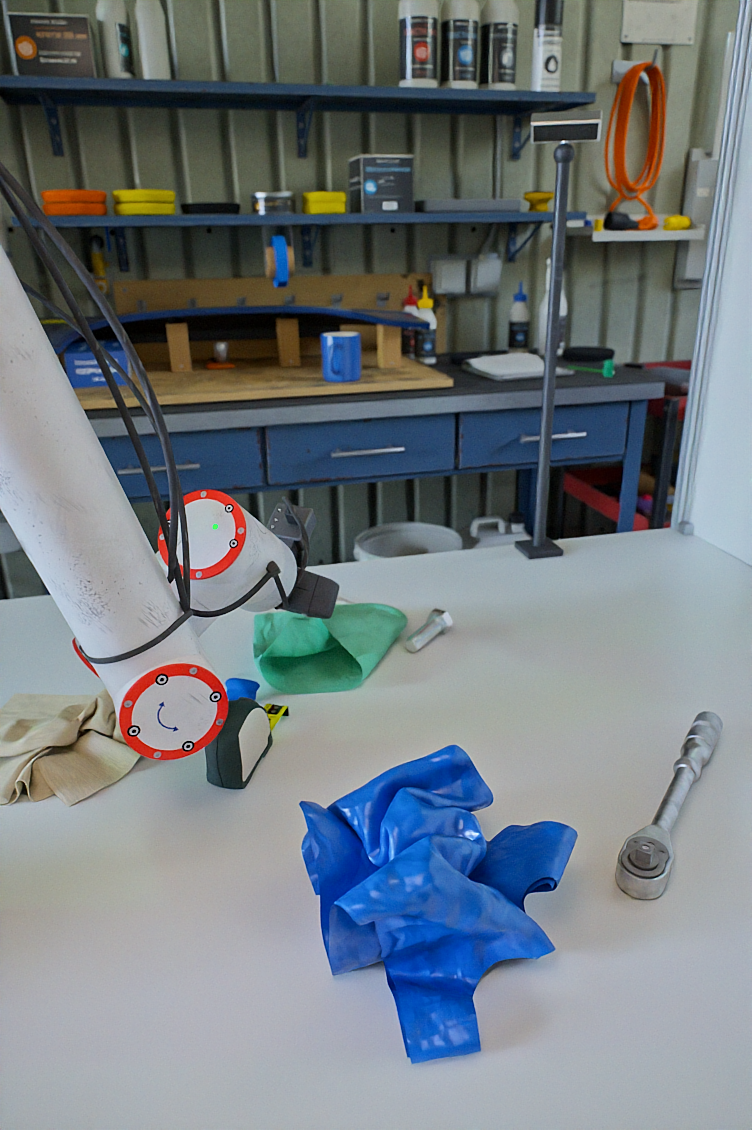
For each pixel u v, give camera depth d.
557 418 1.732
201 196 1.911
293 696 0.885
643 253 2.263
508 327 2.143
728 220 1.172
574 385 1.695
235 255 1.989
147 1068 0.490
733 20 2.079
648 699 0.869
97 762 0.775
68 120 1.796
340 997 0.534
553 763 0.766
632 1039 0.503
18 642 1.015
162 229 1.915
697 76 2.119
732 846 0.659
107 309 0.459
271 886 0.626
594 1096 0.470
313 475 1.637
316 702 0.873
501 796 0.722
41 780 0.739
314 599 0.829
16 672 0.944
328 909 0.582
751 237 1.134
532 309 2.234
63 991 0.541
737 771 0.751
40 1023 0.519
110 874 0.640
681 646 0.979
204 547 0.666
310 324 1.971
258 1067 0.489
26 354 0.475
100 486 0.522
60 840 0.678
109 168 1.841
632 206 2.192
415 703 0.868
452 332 2.204
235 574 0.677
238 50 1.821
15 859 0.658
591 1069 0.485
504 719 0.837
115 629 0.551
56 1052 0.500
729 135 1.127
